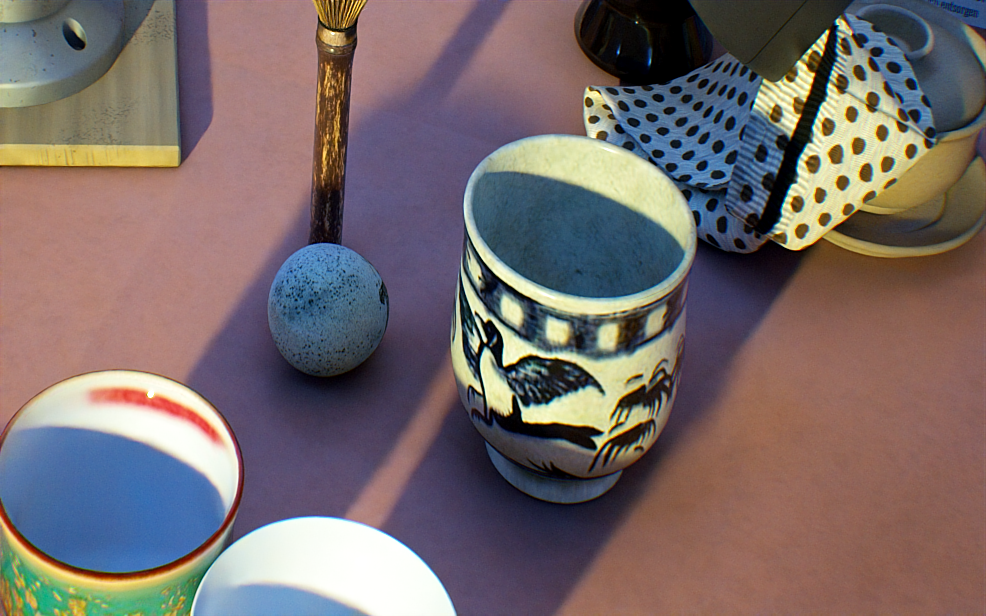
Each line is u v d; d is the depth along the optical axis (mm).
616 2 1037
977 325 934
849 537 833
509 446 812
